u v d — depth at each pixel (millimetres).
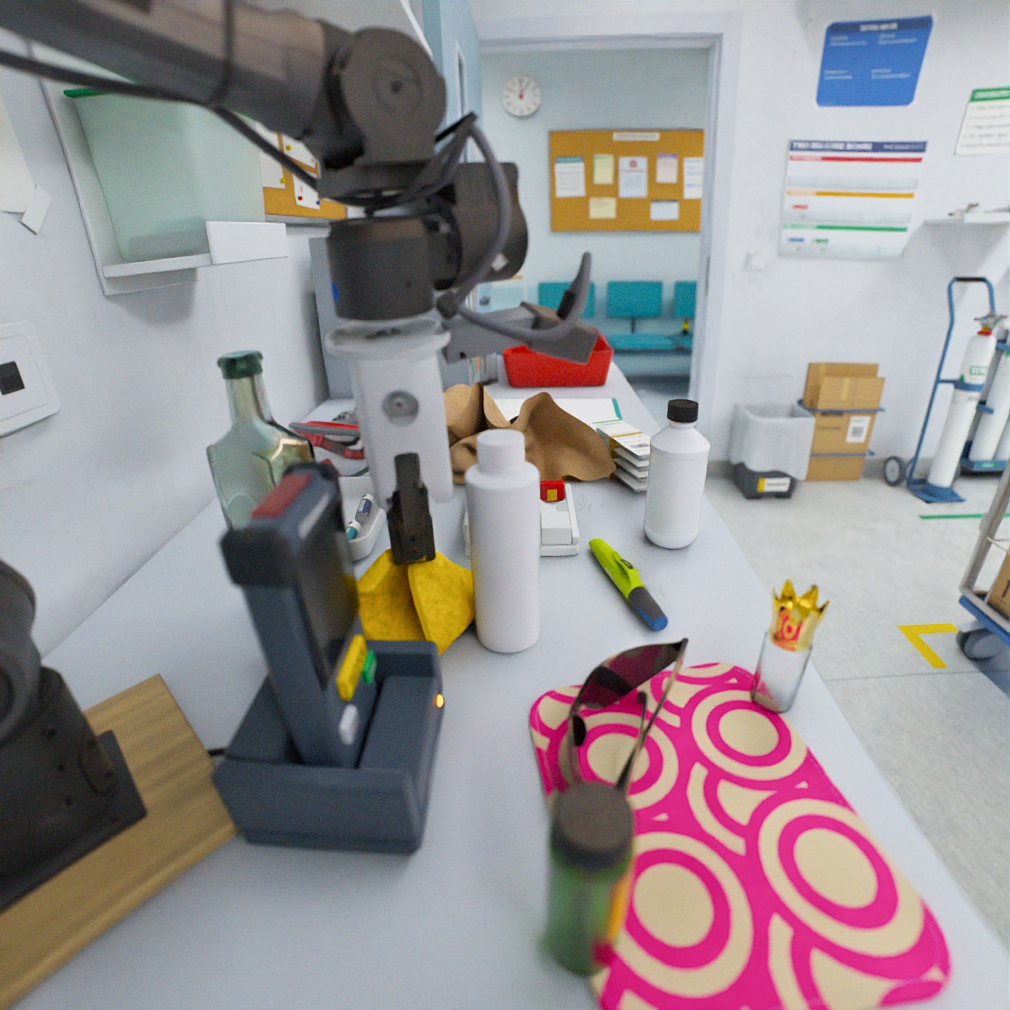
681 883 238
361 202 297
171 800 278
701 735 318
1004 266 2240
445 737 333
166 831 261
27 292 415
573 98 3655
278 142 852
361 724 288
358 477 644
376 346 298
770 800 273
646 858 251
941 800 1098
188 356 653
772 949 210
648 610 418
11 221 400
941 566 1916
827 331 2417
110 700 346
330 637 246
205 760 303
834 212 2184
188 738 318
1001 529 2134
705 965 207
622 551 528
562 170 3862
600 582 483
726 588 463
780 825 260
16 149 402
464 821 279
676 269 4137
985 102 1984
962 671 1434
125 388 538
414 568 407
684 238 4034
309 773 242
